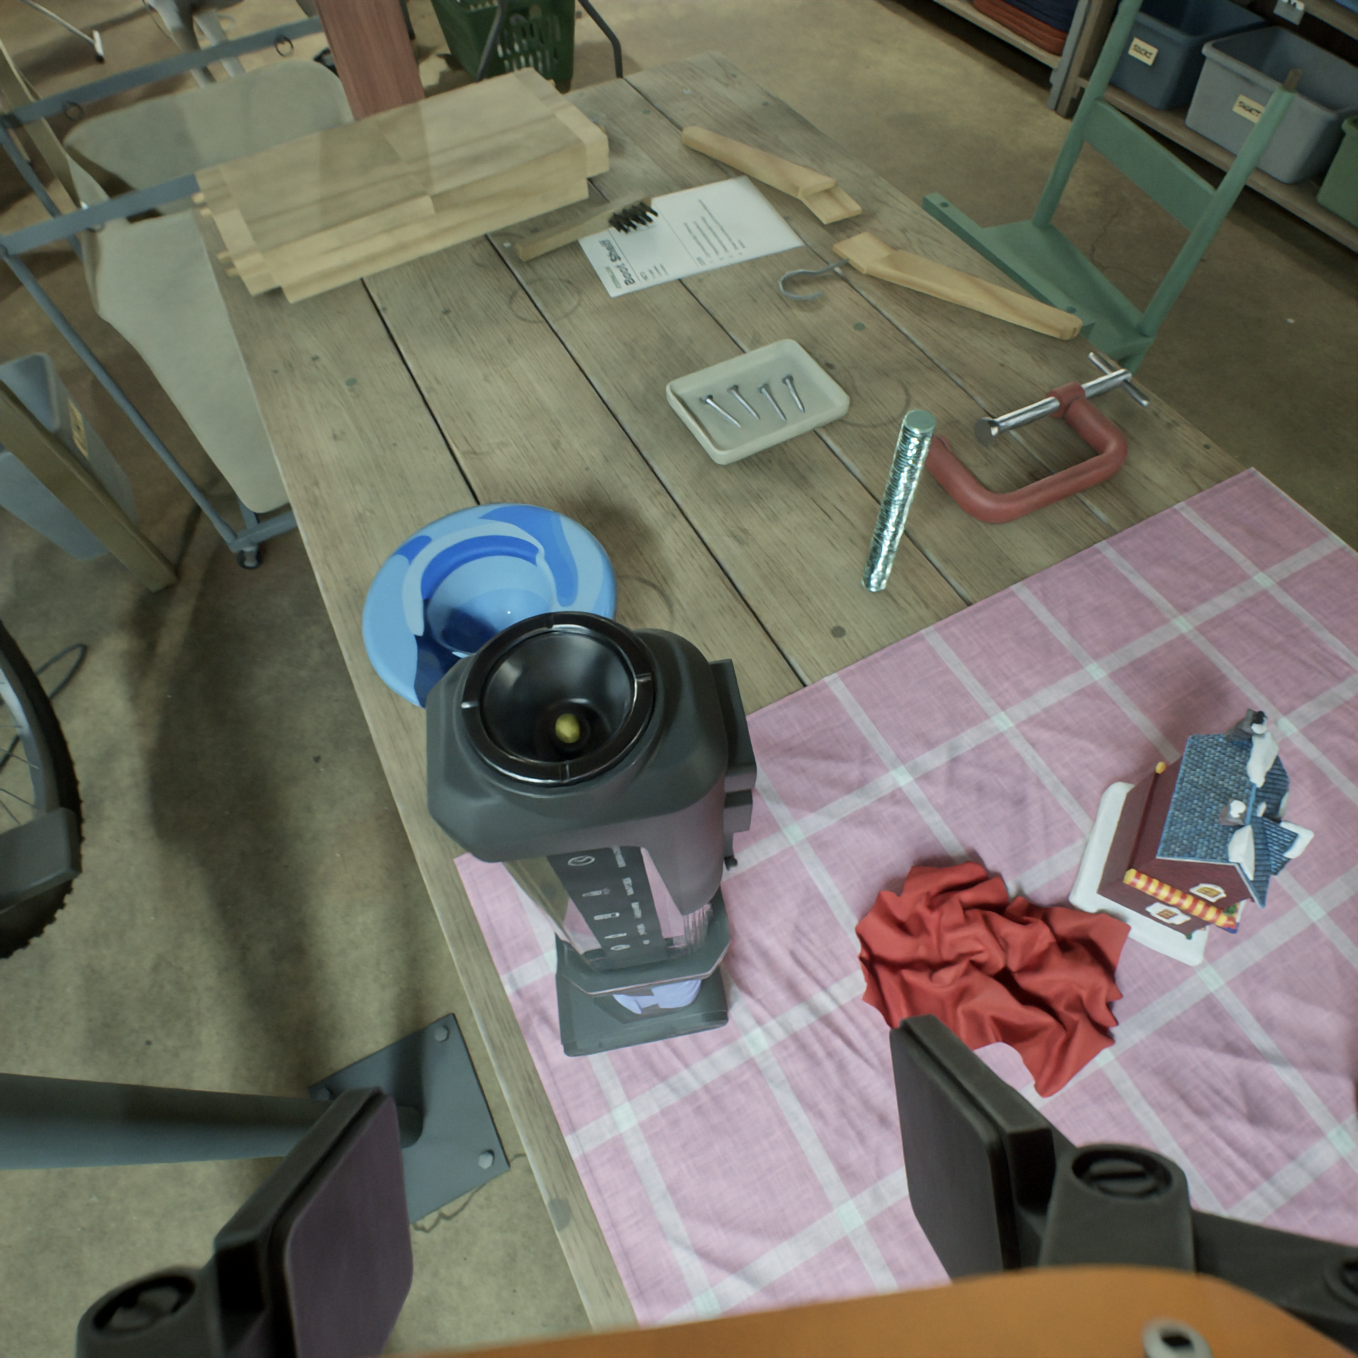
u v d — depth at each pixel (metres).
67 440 1.500
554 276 0.779
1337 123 1.890
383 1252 0.108
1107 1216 0.072
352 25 0.902
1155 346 1.904
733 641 0.556
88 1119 0.516
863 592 0.572
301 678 1.531
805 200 0.820
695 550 0.598
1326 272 2.027
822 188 0.825
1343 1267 0.066
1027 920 0.434
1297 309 1.956
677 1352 0.053
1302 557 0.570
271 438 0.681
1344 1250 0.070
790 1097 0.413
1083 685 0.526
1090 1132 0.398
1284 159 1.997
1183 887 0.398
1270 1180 0.383
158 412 1.942
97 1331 0.074
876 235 0.791
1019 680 0.530
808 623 0.561
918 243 0.781
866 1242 0.379
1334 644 0.533
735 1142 0.403
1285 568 0.566
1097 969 0.411
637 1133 0.407
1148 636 0.543
